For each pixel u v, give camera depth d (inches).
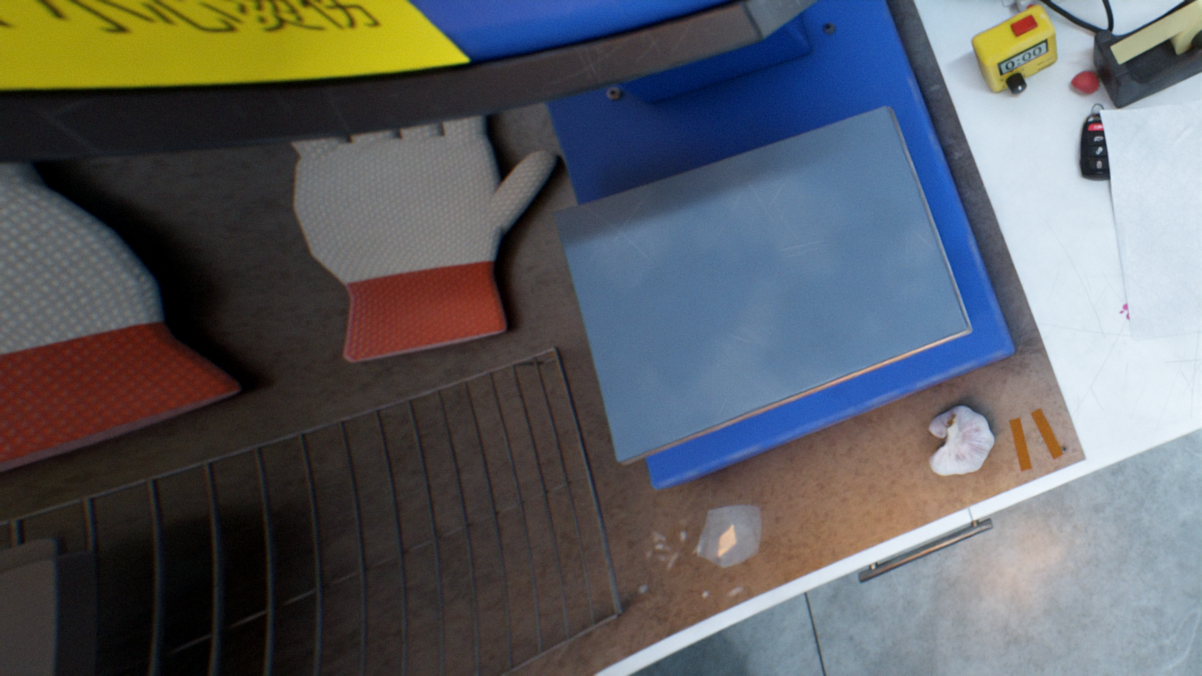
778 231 21.32
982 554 51.80
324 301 25.54
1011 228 26.04
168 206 26.14
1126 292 25.46
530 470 24.36
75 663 22.50
